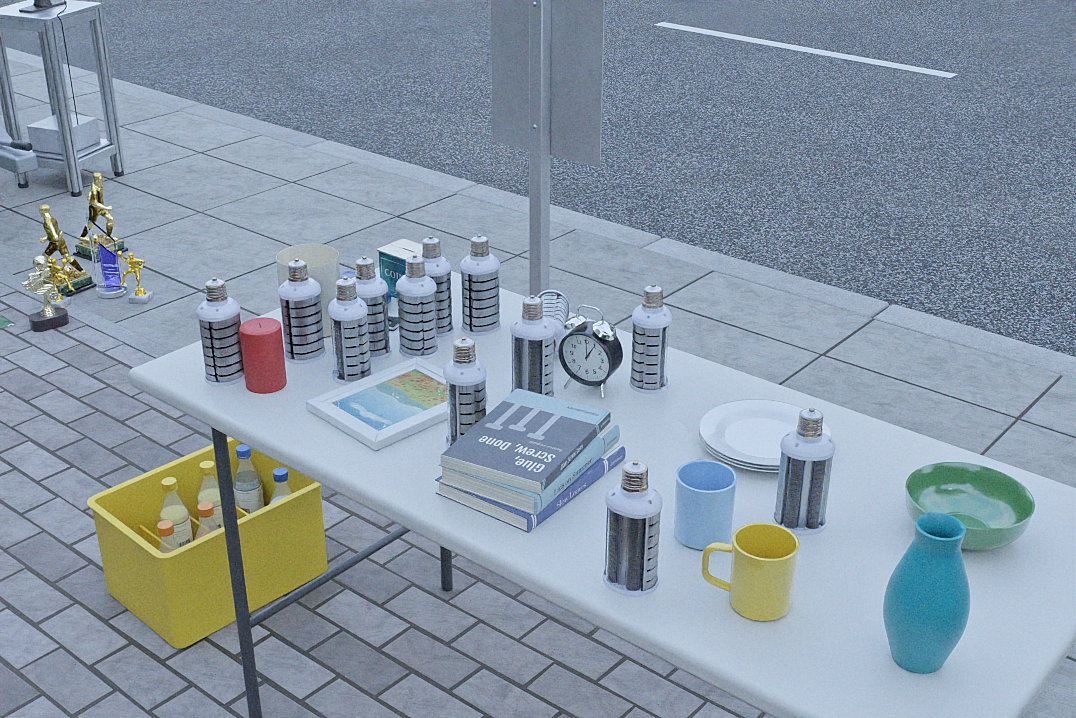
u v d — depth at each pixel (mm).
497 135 3363
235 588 2359
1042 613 1624
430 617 2792
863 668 1531
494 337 2325
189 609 2668
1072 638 1590
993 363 3866
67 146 5045
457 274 2578
